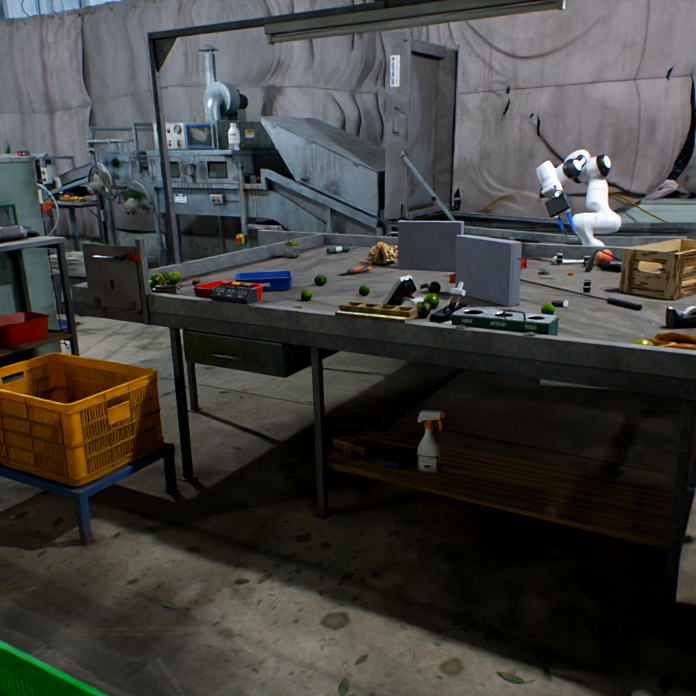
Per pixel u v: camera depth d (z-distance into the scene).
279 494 2.793
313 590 2.191
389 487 2.823
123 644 1.984
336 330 2.370
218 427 3.484
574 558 2.327
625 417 3.482
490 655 1.901
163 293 2.984
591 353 1.957
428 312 2.564
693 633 1.969
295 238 4.756
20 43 8.891
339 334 2.368
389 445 2.720
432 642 1.954
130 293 2.823
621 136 5.669
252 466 3.045
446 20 2.555
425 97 5.521
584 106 5.761
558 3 2.354
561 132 5.879
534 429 3.360
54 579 2.295
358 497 2.750
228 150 5.679
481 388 3.935
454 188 6.469
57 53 8.605
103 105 8.431
